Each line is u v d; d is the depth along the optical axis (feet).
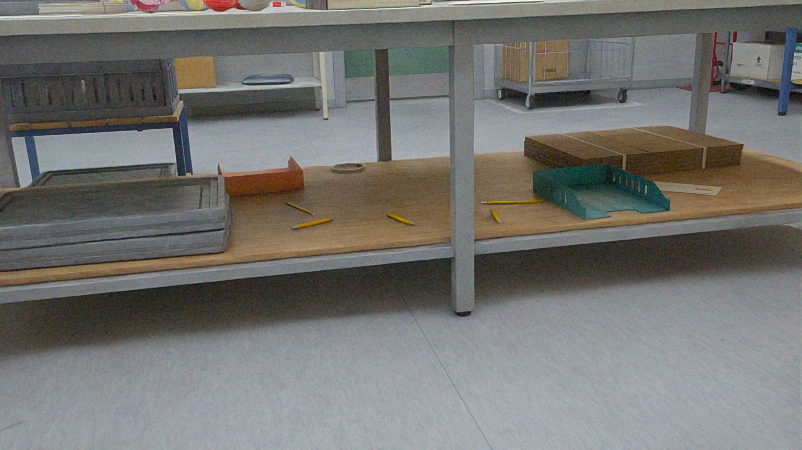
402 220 6.868
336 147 14.074
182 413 5.153
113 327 6.556
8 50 5.232
